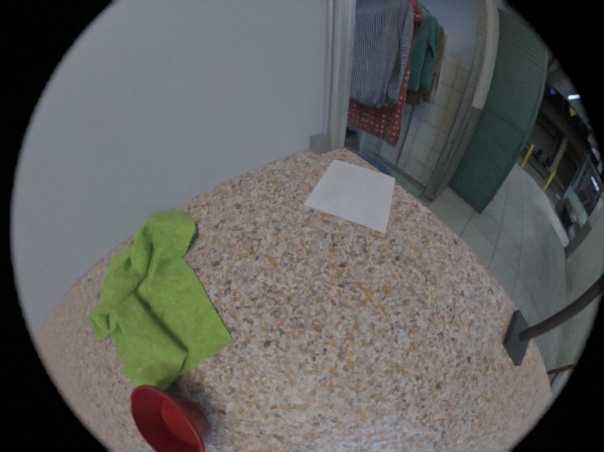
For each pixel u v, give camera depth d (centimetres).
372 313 15.6
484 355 10.8
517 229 128.0
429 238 20.6
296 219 22.4
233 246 20.0
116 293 12.3
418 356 12.6
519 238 120.1
